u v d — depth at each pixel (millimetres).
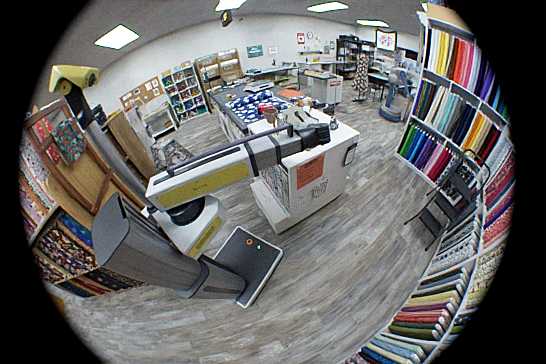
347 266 1132
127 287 997
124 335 559
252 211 1725
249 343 761
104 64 1652
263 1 2006
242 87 2363
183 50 2904
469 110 554
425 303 432
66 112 327
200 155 404
